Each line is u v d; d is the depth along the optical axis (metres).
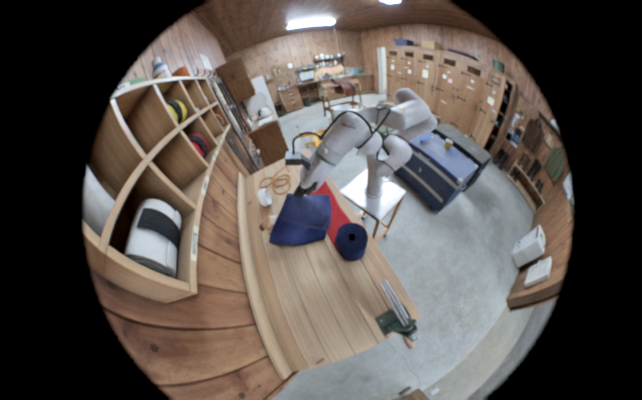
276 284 0.524
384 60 3.072
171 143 0.204
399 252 1.324
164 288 0.098
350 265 0.525
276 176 0.888
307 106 4.246
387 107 0.296
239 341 0.261
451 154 1.123
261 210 0.751
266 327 0.396
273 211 0.732
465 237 1.213
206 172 0.308
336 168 2.128
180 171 0.272
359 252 0.438
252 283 0.493
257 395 0.133
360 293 0.462
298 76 3.572
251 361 0.235
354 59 3.506
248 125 1.573
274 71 3.099
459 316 0.798
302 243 0.589
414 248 1.310
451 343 0.664
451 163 1.054
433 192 1.325
